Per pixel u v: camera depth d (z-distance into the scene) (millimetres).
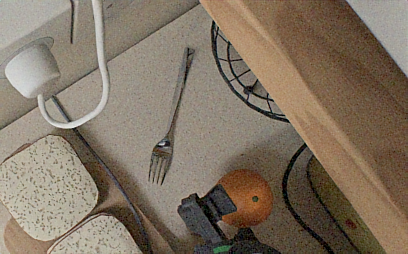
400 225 150
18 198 571
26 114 632
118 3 341
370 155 151
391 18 132
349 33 158
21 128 629
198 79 640
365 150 151
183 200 494
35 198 571
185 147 624
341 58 156
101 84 639
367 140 151
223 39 622
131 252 560
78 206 569
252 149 623
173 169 619
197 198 489
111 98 635
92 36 492
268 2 160
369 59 156
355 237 573
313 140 168
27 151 581
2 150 624
